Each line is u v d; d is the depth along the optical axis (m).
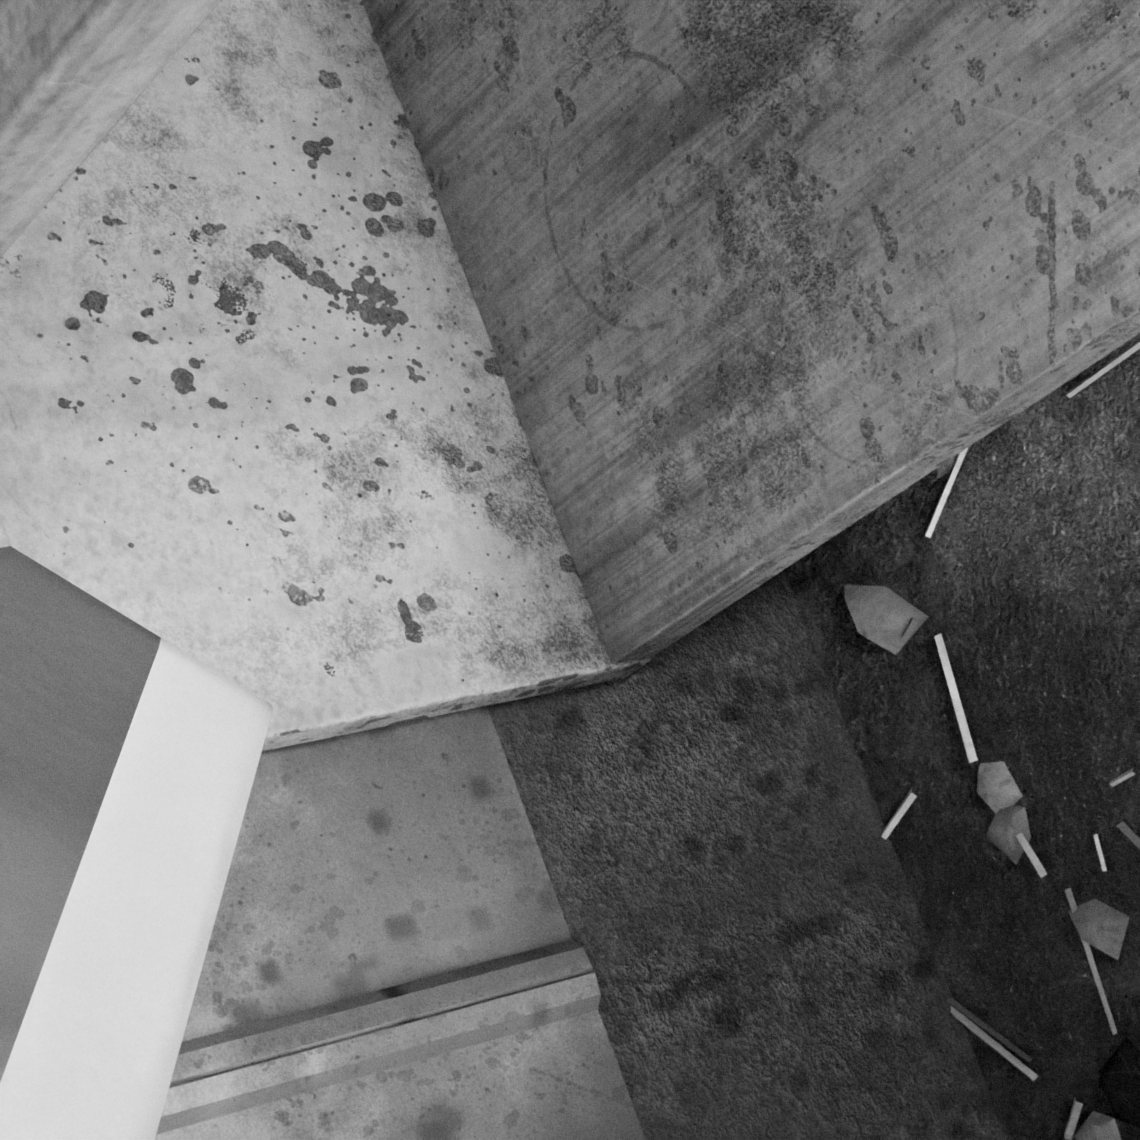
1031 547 1.016
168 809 0.067
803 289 0.922
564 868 1.009
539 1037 0.978
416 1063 0.951
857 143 0.897
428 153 1.055
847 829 1.078
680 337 0.968
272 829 0.957
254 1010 0.929
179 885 0.065
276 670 0.948
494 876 0.993
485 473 1.020
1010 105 0.850
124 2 0.466
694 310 0.961
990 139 0.857
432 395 1.021
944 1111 1.051
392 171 1.050
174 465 0.958
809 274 0.920
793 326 0.928
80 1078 0.058
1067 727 1.014
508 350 1.036
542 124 1.006
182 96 1.016
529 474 1.030
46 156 0.507
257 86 1.034
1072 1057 1.033
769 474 0.945
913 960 1.070
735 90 0.933
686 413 0.971
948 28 0.863
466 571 1.001
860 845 1.078
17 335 0.947
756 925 1.041
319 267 1.018
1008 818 1.035
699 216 0.953
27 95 0.488
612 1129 0.978
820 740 1.087
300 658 0.954
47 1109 0.056
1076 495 0.998
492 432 1.028
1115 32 0.818
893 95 0.883
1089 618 1.000
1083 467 0.994
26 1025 0.058
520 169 1.018
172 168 1.002
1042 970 1.038
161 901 0.064
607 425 1.001
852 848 1.075
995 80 0.853
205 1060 0.909
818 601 1.098
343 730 0.965
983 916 1.056
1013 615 1.026
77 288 0.965
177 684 0.072
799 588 1.104
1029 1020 1.046
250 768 0.071
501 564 1.009
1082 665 1.006
